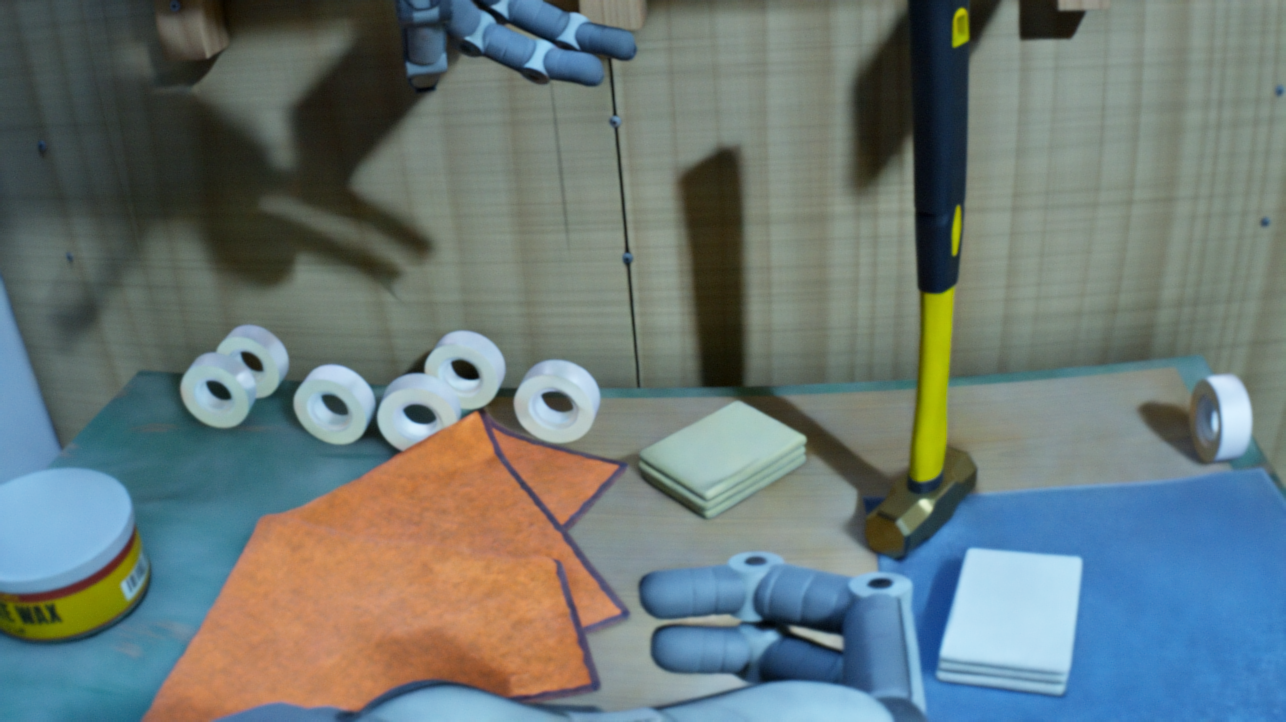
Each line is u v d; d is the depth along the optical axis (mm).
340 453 730
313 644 533
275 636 543
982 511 579
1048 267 721
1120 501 558
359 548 598
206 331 871
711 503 616
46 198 865
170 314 873
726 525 612
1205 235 690
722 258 765
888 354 764
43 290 897
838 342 768
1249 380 714
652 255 774
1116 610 477
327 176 804
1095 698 426
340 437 739
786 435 657
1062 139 692
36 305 904
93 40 809
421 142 781
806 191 739
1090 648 457
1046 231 713
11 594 524
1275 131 657
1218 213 683
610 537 615
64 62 821
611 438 717
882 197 729
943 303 531
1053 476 597
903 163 720
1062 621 453
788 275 759
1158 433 612
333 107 786
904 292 747
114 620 555
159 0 745
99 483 616
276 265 837
